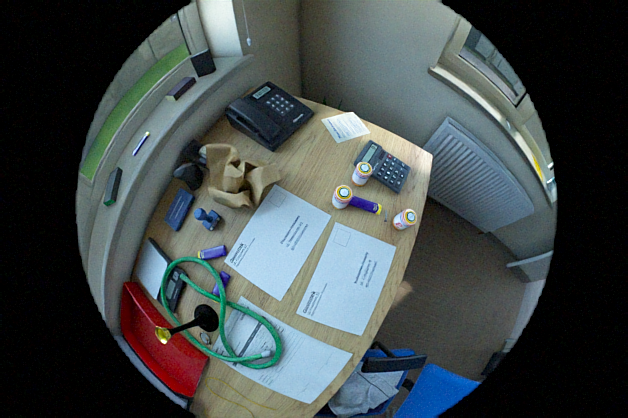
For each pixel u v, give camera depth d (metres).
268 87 0.479
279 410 0.243
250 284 0.367
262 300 0.357
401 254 0.397
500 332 0.797
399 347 0.910
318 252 0.396
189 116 0.400
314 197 0.436
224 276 0.360
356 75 0.723
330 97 0.934
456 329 0.917
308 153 0.476
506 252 1.115
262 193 0.391
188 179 0.392
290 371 0.299
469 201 0.919
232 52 0.421
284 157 0.470
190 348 0.275
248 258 0.384
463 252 1.130
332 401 0.438
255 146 0.481
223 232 0.402
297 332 0.336
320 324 0.344
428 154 0.496
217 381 0.263
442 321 0.956
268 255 0.388
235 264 0.378
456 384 0.205
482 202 0.838
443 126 0.653
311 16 0.469
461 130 0.600
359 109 0.924
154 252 0.340
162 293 0.303
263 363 0.303
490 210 0.828
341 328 0.340
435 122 0.724
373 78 0.696
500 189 0.647
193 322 0.267
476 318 0.926
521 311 0.813
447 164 0.803
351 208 0.430
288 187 0.443
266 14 0.347
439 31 0.292
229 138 0.491
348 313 0.352
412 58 0.493
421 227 1.192
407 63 0.530
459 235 1.176
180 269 0.353
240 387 0.266
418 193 0.449
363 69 0.672
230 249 0.390
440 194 1.053
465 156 0.678
